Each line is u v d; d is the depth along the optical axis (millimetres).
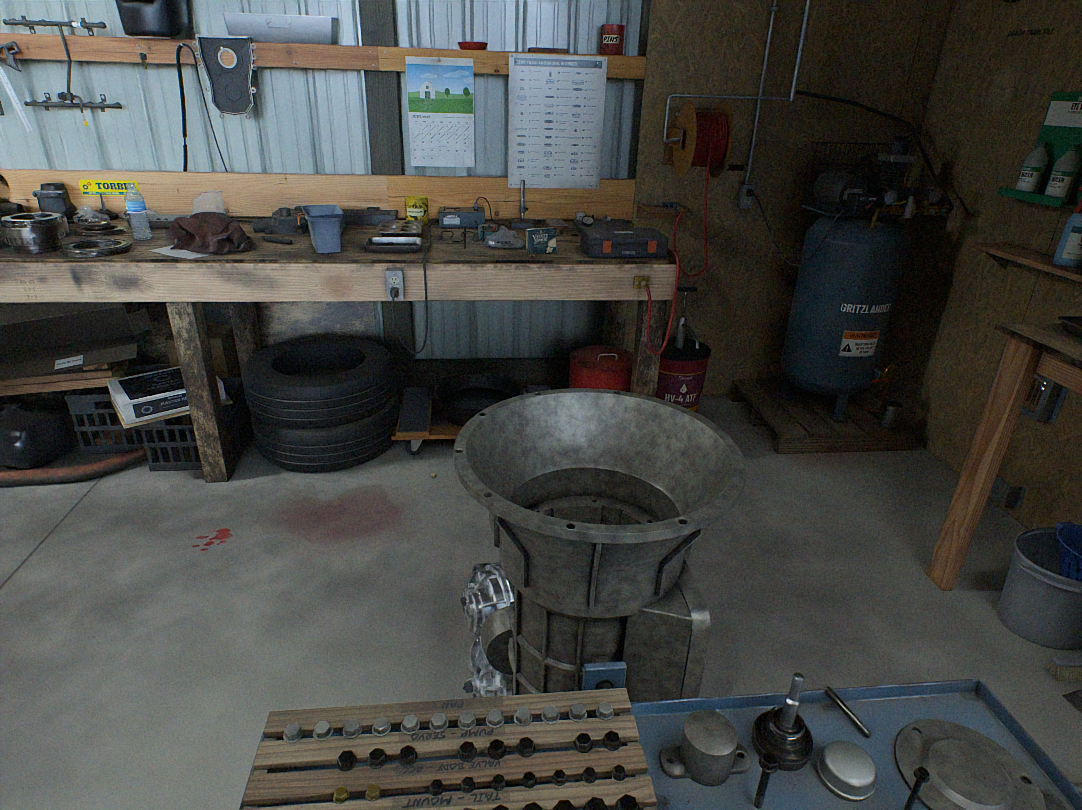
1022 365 1875
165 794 1514
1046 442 2459
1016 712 1783
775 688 1833
